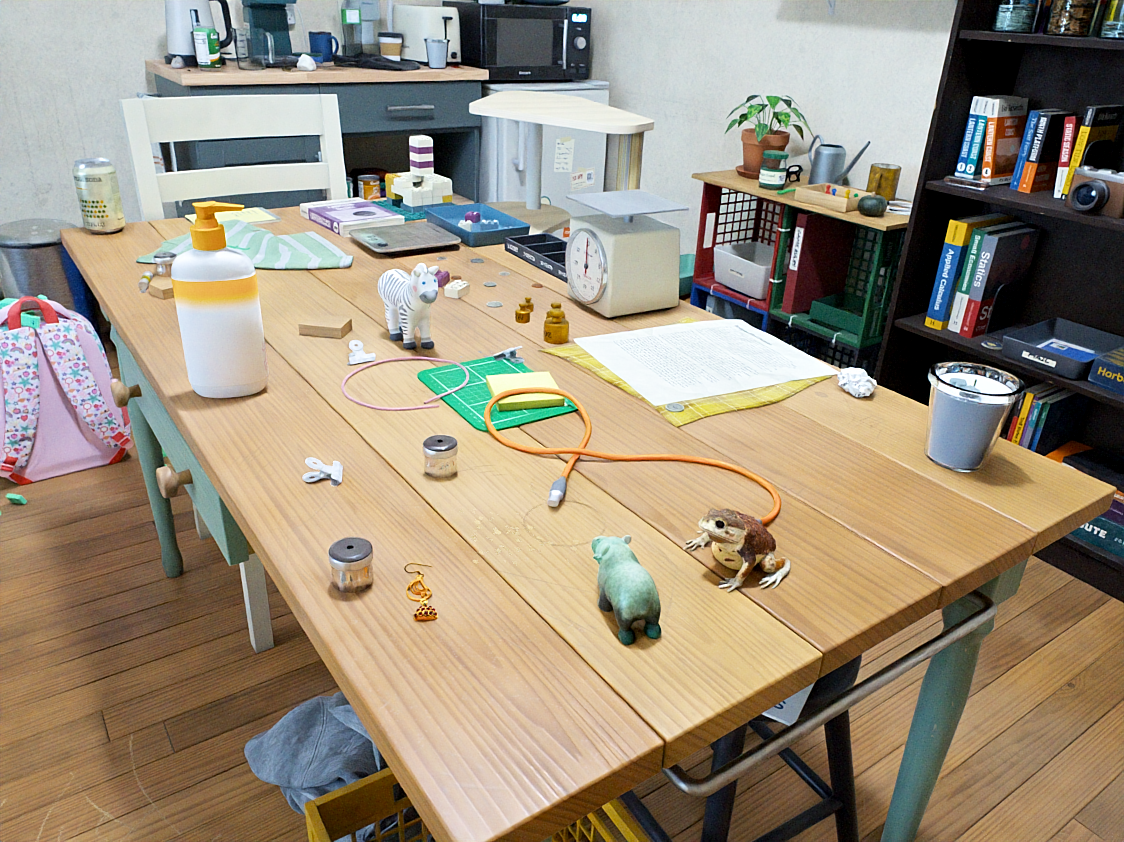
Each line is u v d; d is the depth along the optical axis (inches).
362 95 110.15
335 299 50.02
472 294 51.88
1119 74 75.54
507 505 30.96
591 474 33.18
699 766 57.23
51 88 107.46
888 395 41.09
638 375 41.65
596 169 132.88
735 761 24.45
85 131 111.33
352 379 40.13
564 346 44.73
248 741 54.16
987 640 69.87
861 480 33.68
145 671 62.81
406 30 119.38
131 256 55.78
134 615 68.20
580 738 21.46
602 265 47.25
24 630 66.13
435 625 25.00
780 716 37.59
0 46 102.95
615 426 36.93
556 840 48.81
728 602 26.54
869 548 29.48
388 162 133.97
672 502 31.61
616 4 128.91
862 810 54.65
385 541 28.64
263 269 54.53
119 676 62.26
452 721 21.78
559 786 20.14
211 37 99.03
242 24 116.94
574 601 26.27
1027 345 76.80
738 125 106.44
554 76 126.67
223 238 35.20
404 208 69.32
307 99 68.47
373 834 47.83
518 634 24.81
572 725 21.83
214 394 37.39
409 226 62.85
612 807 41.07
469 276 55.06
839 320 95.49
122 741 57.04
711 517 27.13
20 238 101.42
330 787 49.63
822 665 24.99
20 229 102.61
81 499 82.70
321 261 55.64
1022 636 70.51
